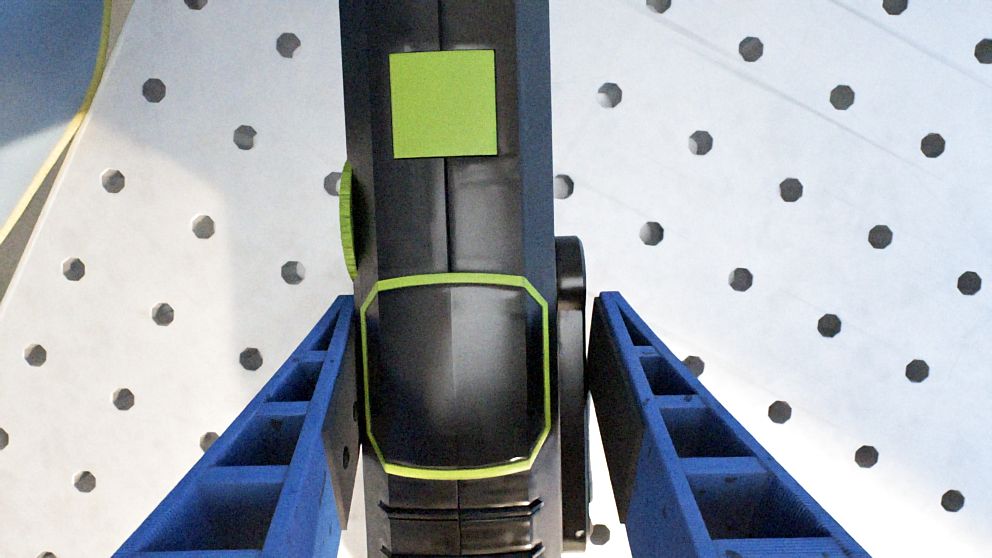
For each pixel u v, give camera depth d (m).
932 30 0.149
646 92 0.151
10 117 0.134
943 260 0.154
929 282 0.154
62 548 0.165
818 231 0.154
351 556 0.163
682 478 0.080
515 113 0.100
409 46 0.099
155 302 0.158
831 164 0.152
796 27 0.149
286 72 0.153
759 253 0.154
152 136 0.155
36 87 0.136
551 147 0.108
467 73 0.098
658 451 0.084
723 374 0.157
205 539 0.083
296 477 0.080
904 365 0.156
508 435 0.104
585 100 0.152
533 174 0.104
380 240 0.102
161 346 0.159
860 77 0.150
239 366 0.160
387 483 0.106
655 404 0.092
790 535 0.079
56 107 0.145
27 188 0.153
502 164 0.100
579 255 0.120
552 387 0.111
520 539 0.106
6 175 0.144
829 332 0.159
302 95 0.153
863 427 0.158
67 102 0.147
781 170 0.152
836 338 0.156
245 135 0.161
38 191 0.209
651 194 0.154
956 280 0.154
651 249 0.155
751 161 0.152
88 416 0.161
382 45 0.099
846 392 0.157
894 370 0.156
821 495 0.159
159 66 0.153
